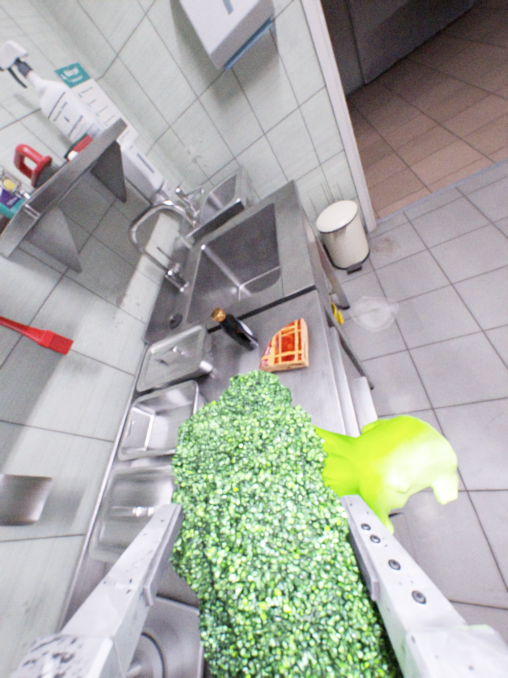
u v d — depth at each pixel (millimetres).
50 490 516
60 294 657
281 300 647
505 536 757
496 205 1296
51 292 640
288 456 96
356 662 72
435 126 1875
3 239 532
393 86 2549
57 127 757
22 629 425
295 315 581
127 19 956
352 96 2996
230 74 1084
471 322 1098
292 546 77
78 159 606
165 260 1068
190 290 963
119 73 1082
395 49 2677
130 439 628
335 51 2756
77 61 981
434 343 1142
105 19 956
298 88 1120
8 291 562
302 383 481
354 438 162
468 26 2312
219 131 1256
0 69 658
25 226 506
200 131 1257
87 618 64
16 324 499
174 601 403
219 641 93
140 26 971
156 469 499
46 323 608
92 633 61
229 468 121
